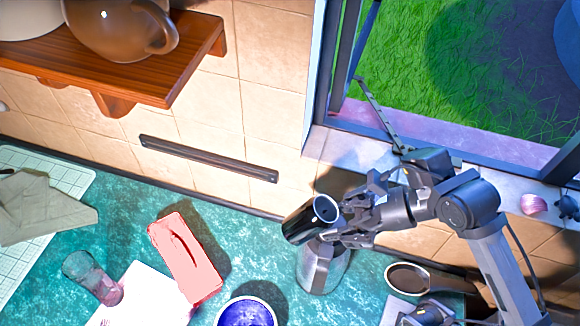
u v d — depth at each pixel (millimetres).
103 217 1130
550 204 824
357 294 1022
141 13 499
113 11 481
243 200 1126
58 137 1171
